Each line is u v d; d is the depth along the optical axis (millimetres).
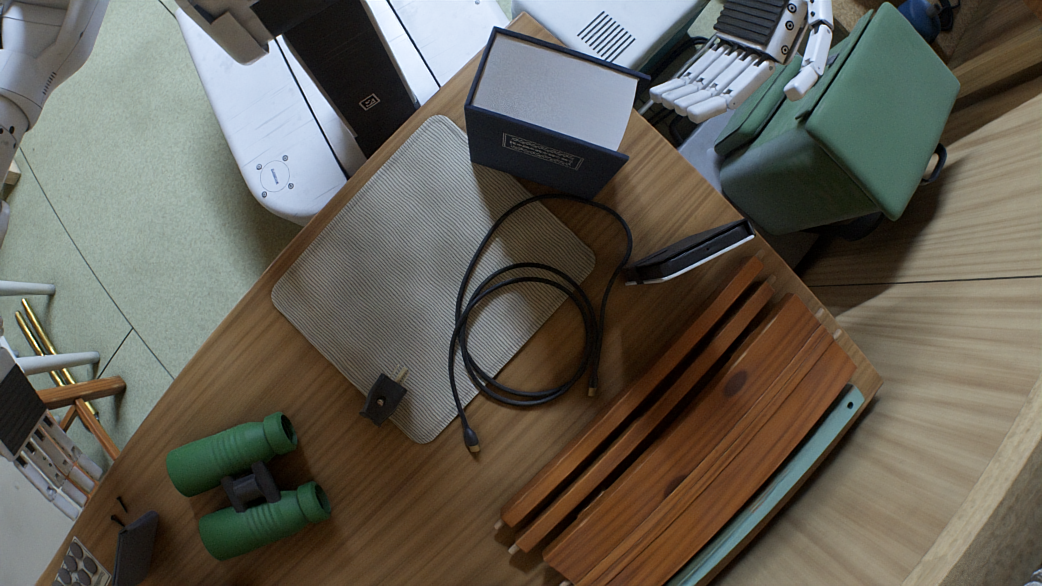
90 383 1222
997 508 165
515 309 643
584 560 595
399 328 641
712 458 599
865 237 1065
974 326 566
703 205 650
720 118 1219
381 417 597
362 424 641
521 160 575
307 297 642
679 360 615
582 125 472
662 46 1166
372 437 641
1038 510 165
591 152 480
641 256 648
